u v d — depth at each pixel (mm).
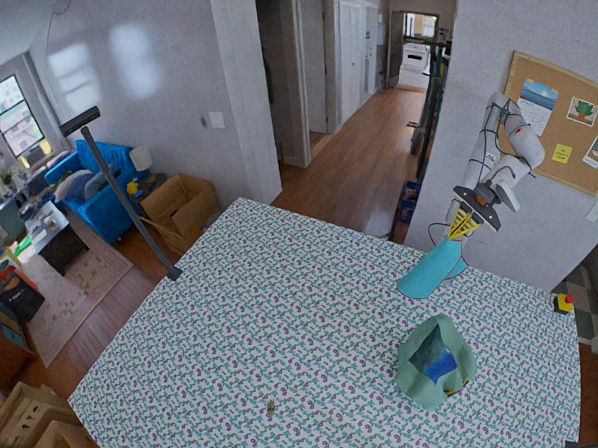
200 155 1860
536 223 928
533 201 878
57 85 2347
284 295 917
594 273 1461
